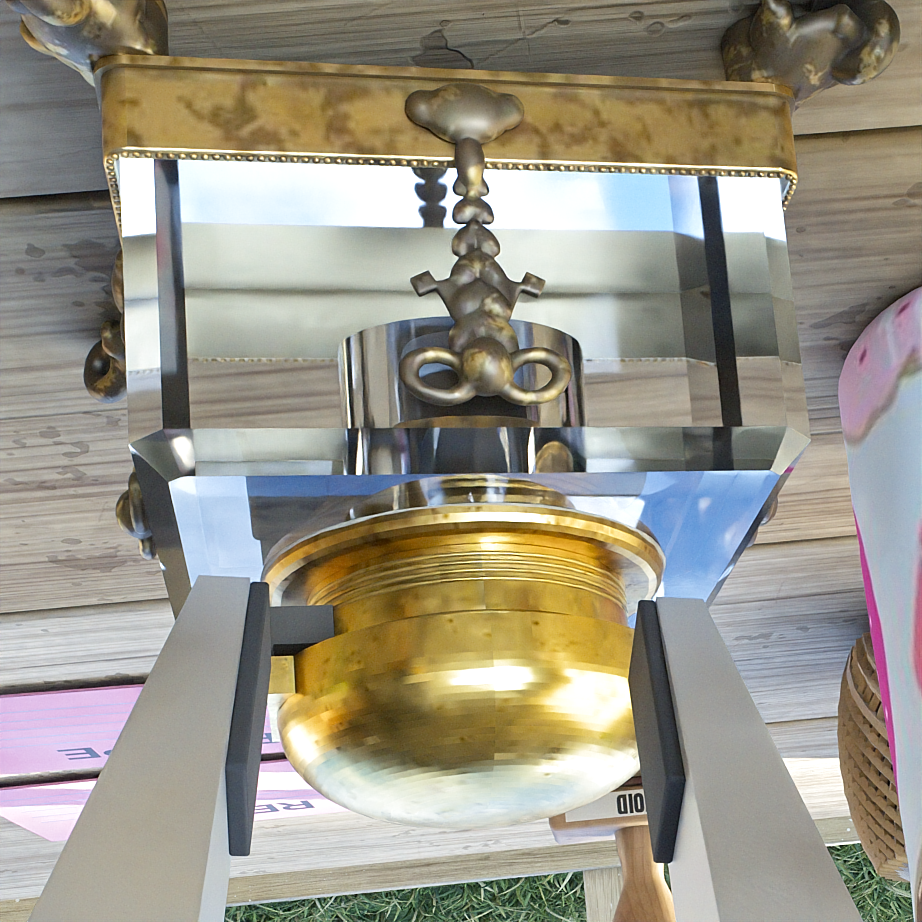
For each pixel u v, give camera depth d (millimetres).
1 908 3772
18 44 214
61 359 291
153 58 204
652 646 194
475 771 219
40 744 496
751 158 220
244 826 173
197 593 188
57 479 336
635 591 245
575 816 616
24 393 301
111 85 203
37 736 488
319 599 228
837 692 545
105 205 250
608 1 218
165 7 209
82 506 349
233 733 172
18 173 239
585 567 228
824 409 342
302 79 208
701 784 173
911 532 290
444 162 210
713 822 169
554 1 216
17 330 280
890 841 454
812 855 167
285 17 214
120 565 381
